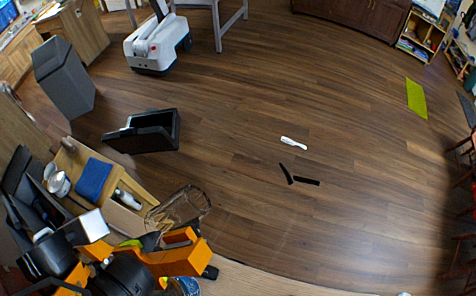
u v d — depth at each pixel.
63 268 0.107
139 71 1.932
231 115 1.653
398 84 1.855
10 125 0.955
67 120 1.739
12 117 0.961
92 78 2.047
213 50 2.107
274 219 1.247
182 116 1.667
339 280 1.017
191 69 1.959
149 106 1.742
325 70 1.919
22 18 2.006
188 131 1.591
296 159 1.446
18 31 1.810
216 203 1.311
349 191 1.306
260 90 1.780
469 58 1.632
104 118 1.708
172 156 1.488
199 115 1.664
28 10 2.056
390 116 1.623
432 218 1.113
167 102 1.753
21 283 0.311
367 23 2.135
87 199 0.509
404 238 1.084
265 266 1.104
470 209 0.886
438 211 1.130
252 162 1.446
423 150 1.427
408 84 1.866
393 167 1.370
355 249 1.104
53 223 0.458
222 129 1.589
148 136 1.155
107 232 0.149
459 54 2.042
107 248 0.168
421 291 0.842
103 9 3.132
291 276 1.063
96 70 2.121
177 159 1.475
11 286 0.253
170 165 1.453
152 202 0.791
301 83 1.820
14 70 2.068
